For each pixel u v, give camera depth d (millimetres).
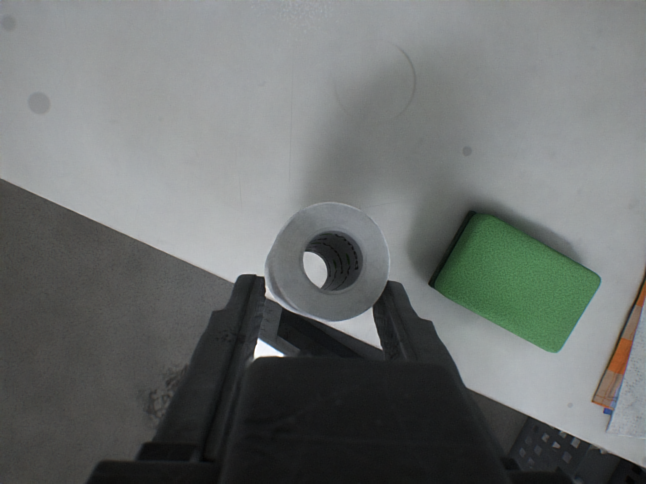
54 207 1121
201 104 282
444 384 60
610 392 315
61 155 282
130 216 288
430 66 286
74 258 1138
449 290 269
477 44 285
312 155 289
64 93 278
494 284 269
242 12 277
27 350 1160
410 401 56
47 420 1185
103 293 1152
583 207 301
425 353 125
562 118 293
